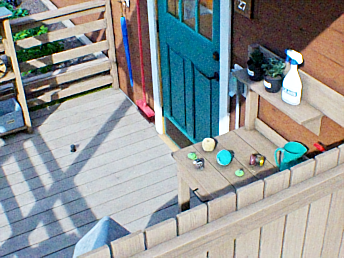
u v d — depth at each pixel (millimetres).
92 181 4172
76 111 5046
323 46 2481
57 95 5082
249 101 3046
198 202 3919
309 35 2549
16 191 4105
